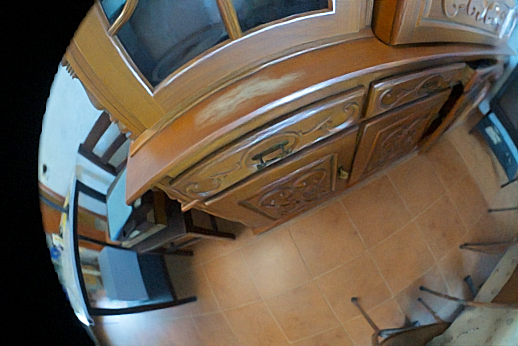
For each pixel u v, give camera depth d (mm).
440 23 256
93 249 642
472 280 771
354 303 783
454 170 1074
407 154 1086
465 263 830
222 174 350
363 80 352
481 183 1019
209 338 710
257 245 975
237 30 201
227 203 476
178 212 581
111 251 483
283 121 332
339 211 1029
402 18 232
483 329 231
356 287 863
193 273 900
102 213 596
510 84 575
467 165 1081
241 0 357
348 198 1053
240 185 445
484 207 950
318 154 500
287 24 231
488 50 375
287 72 285
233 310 816
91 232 695
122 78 125
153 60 340
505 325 155
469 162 1088
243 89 278
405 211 1002
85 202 407
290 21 228
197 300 825
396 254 915
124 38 161
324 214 1027
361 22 297
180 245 718
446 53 318
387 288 845
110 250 477
